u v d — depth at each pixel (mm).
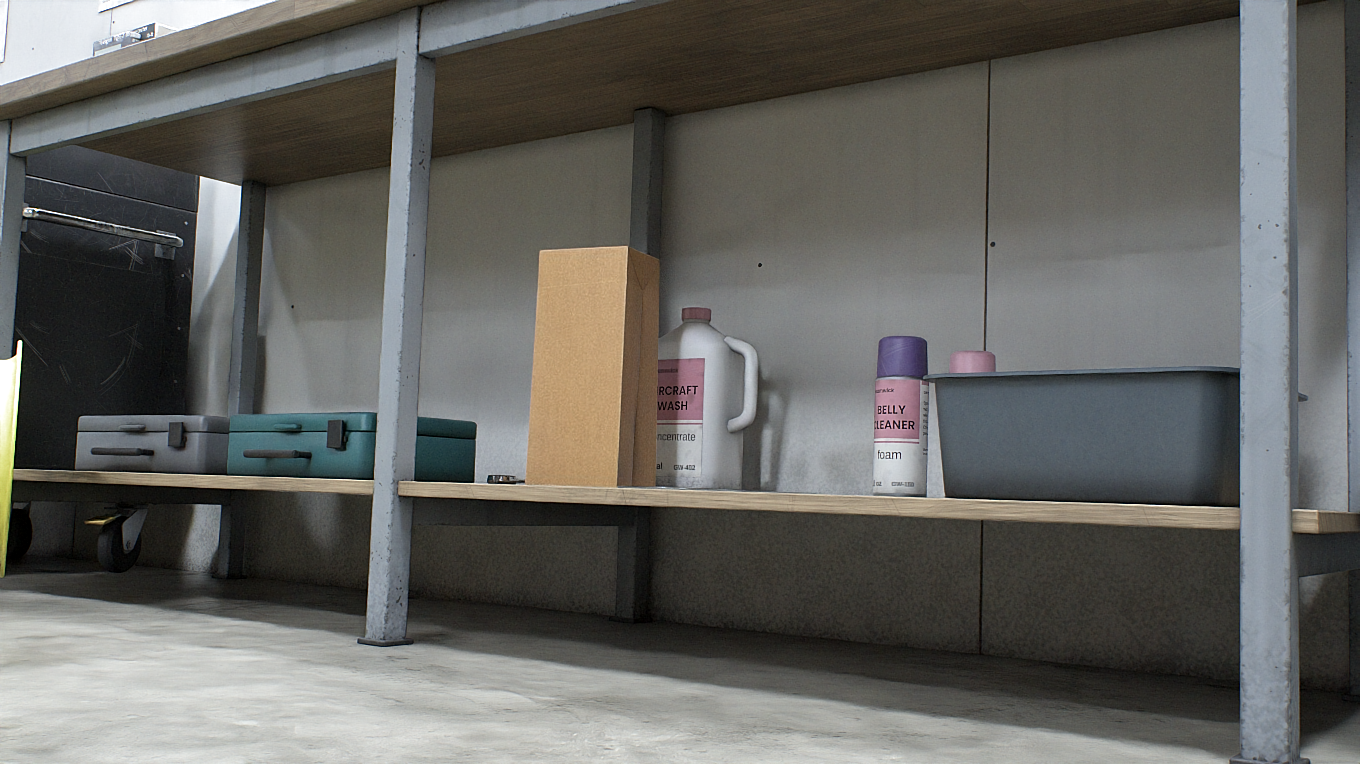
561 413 1877
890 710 1349
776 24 1837
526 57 2014
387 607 1744
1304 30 1704
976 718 1318
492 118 2351
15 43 3731
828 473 2060
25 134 2432
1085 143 1863
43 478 2298
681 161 2286
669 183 2297
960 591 1914
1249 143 1149
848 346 2059
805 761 1069
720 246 2221
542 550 2396
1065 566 1827
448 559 2535
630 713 1274
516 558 2431
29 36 3687
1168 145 1794
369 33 1874
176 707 1218
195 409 3067
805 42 1905
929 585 1943
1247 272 1140
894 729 1236
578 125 2376
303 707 1242
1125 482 1263
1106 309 1825
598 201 2390
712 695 1409
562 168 2449
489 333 2523
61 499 2534
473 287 2560
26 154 2458
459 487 1695
